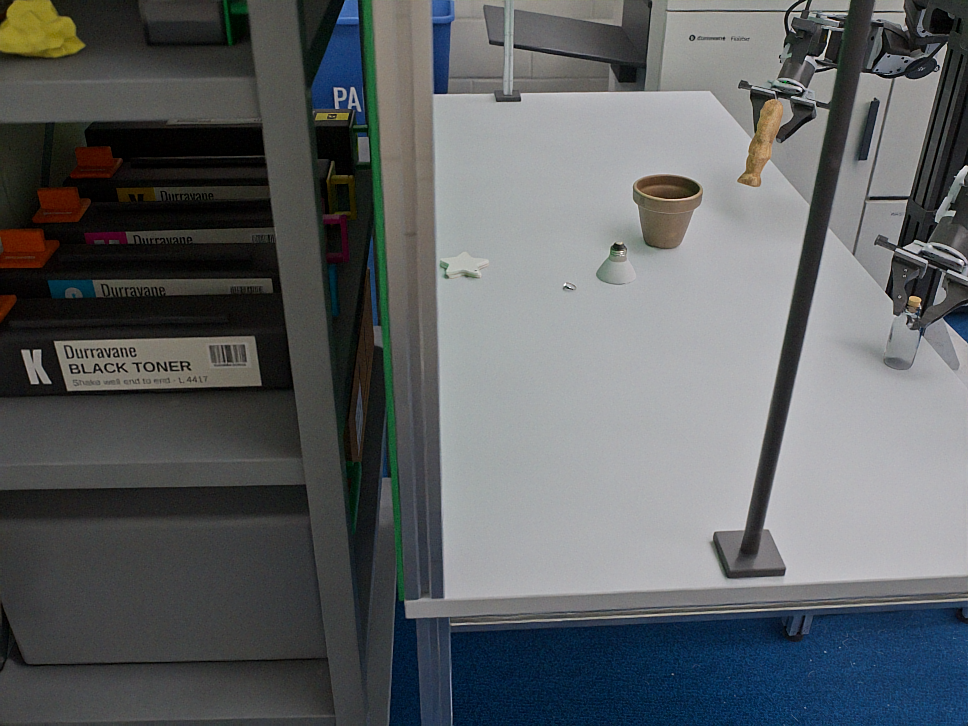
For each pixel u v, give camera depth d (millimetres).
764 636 1862
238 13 784
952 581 977
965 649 1833
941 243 1244
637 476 1106
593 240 1636
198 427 951
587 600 957
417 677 1777
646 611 994
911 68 1712
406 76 674
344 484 935
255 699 1134
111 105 721
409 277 760
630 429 1182
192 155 1460
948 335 1732
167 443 929
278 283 1074
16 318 957
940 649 1833
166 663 1178
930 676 1779
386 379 800
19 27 742
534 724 1692
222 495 1086
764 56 2406
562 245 1619
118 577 1090
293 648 1165
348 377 1051
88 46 792
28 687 1145
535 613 977
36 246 1081
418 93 672
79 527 1050
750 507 956
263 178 1297
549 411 1214
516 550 1003
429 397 813
